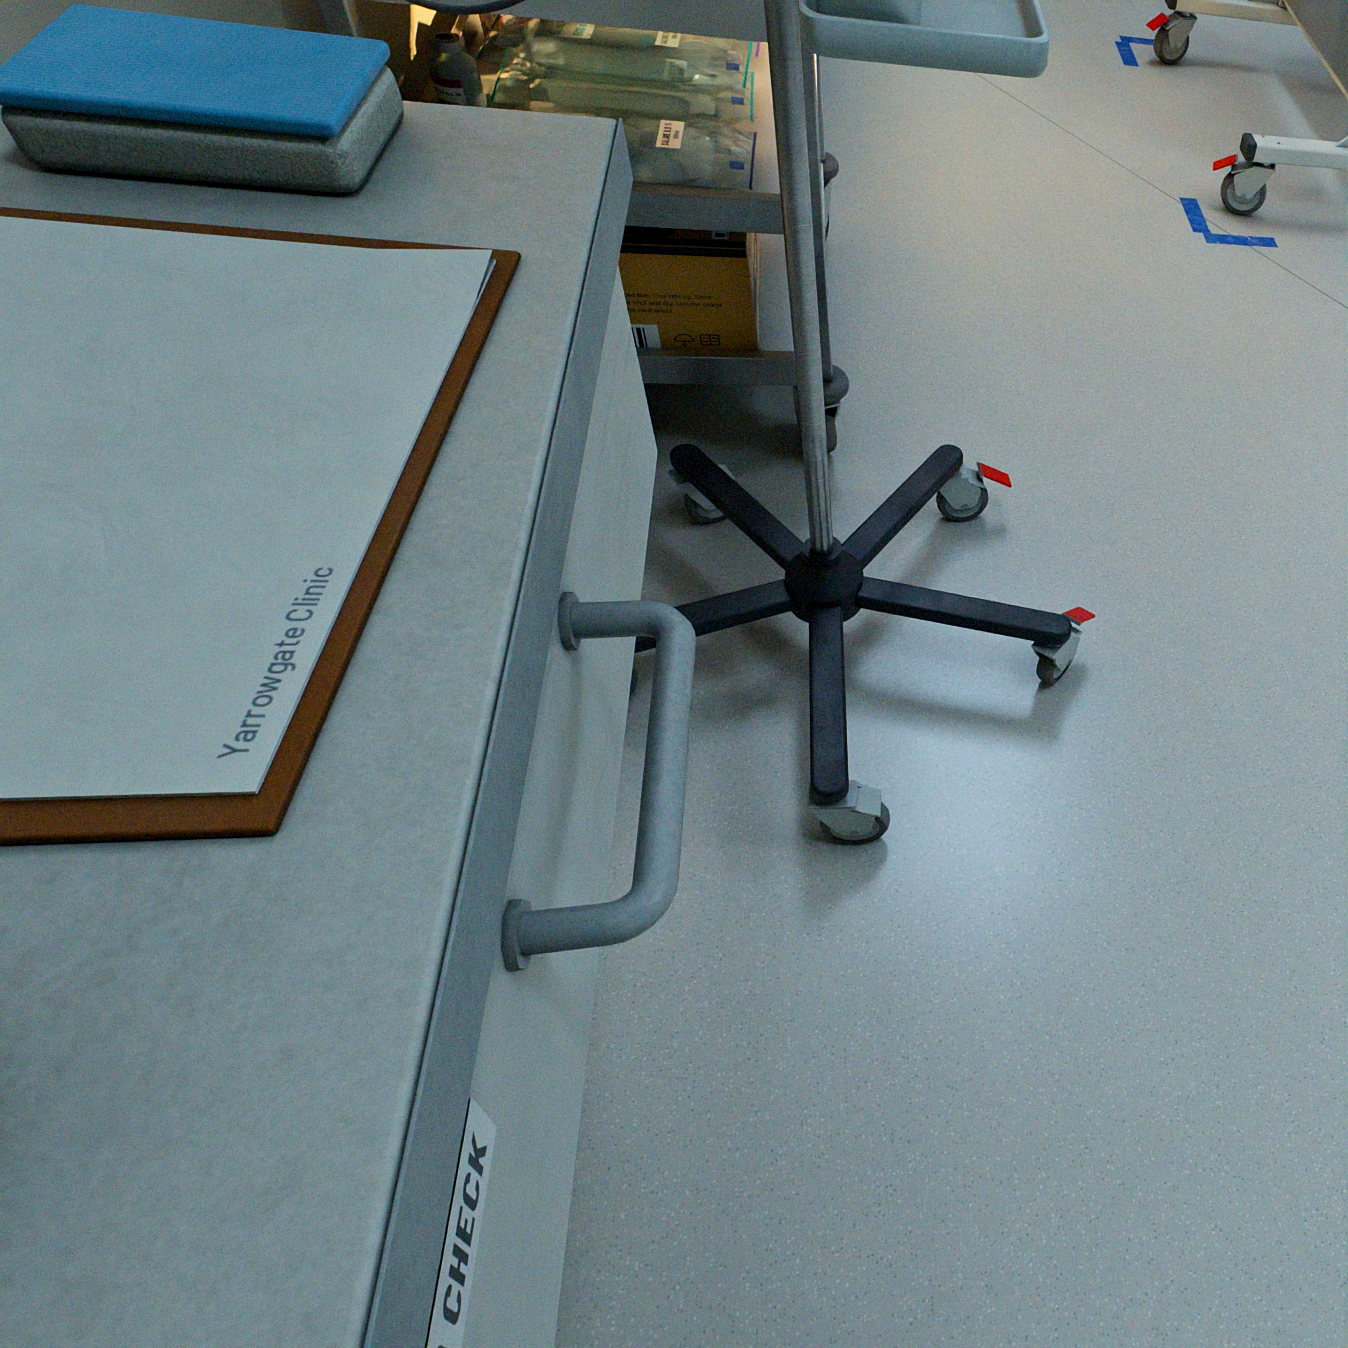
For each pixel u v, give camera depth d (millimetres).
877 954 1155
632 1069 1035
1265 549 1693
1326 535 1744
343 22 1072
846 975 1134
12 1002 207
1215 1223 1050
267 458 297
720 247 1371
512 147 425
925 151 2286
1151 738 1413
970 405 1777
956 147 2324
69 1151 194
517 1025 292
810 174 1289
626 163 462
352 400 317
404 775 251
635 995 1079
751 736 1296
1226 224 2341
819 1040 1087
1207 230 2306
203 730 244
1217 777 1393
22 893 219
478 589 289
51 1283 182
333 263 354
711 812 1222
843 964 1141
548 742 334
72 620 255
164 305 326
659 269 1371
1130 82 2714
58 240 335
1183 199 2374
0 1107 196
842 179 2149
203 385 309
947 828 1269
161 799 234
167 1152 196
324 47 393
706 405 1651
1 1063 200
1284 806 1385
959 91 2496
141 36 374
